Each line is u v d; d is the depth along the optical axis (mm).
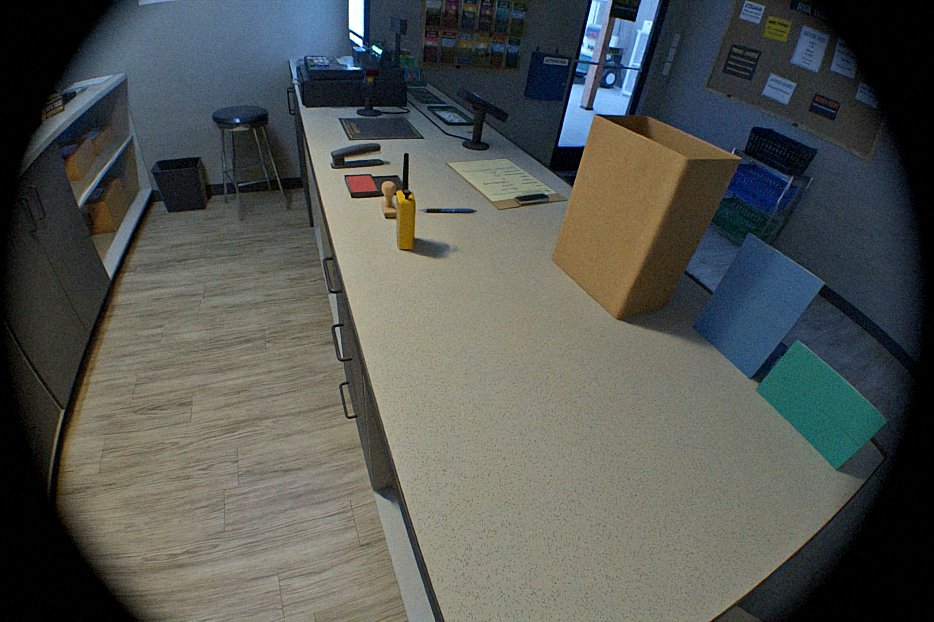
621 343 662
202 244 2298
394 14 2491
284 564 1097
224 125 2210
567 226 777
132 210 2303
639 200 613
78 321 1424
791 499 459
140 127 2318
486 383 564
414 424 499
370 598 1060
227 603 985
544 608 353
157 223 2426
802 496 462
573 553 397
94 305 1577
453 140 1399
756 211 2777
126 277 1987
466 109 1773
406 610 957
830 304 2608
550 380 582
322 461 1372
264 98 2523
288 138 2746
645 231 615
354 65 1625
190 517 1151
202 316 1842
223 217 2560
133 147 2346
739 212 2923
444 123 1556
